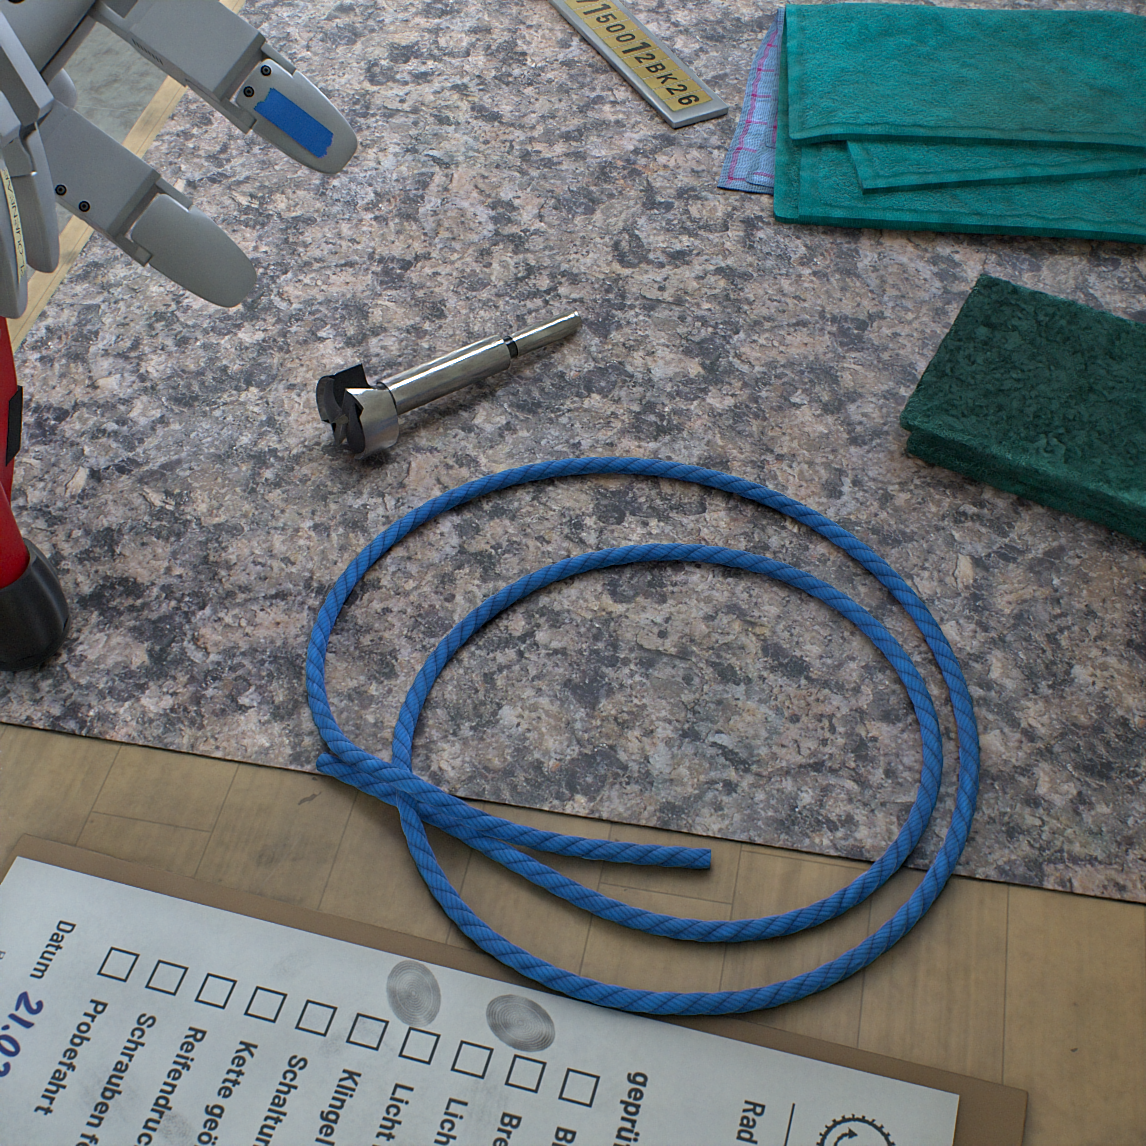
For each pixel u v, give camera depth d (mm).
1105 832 512
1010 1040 467
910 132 742
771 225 727
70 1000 474
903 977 481
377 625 573
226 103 530
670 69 806
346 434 622
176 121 790
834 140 751
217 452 633
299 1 866
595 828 518
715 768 531
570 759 534
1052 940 489
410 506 612
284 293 699
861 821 516
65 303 696
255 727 544
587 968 485
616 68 812
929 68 778
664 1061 460
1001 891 500
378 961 482
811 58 786
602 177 753
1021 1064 462
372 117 789
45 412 650
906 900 499
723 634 569
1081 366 634
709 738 539
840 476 620
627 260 711
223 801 526
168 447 635
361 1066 460
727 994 469
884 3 857
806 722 543
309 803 525
